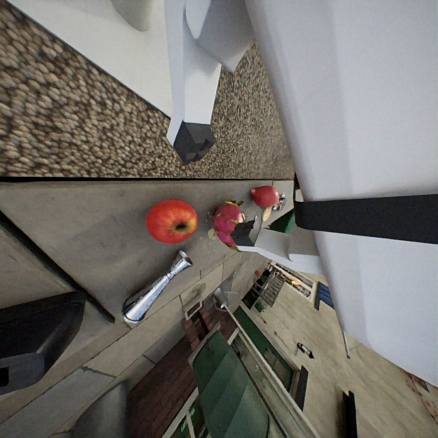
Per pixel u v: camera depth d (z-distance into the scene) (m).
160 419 1.020
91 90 0.300
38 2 0.216
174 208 0.115
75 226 0.101
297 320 3.289
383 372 2.412
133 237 0.139
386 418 1.925
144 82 0.354
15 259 0.085
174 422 1.005
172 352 1.423
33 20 0.220
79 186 0.095
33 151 0.276
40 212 0.085
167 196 0.150
